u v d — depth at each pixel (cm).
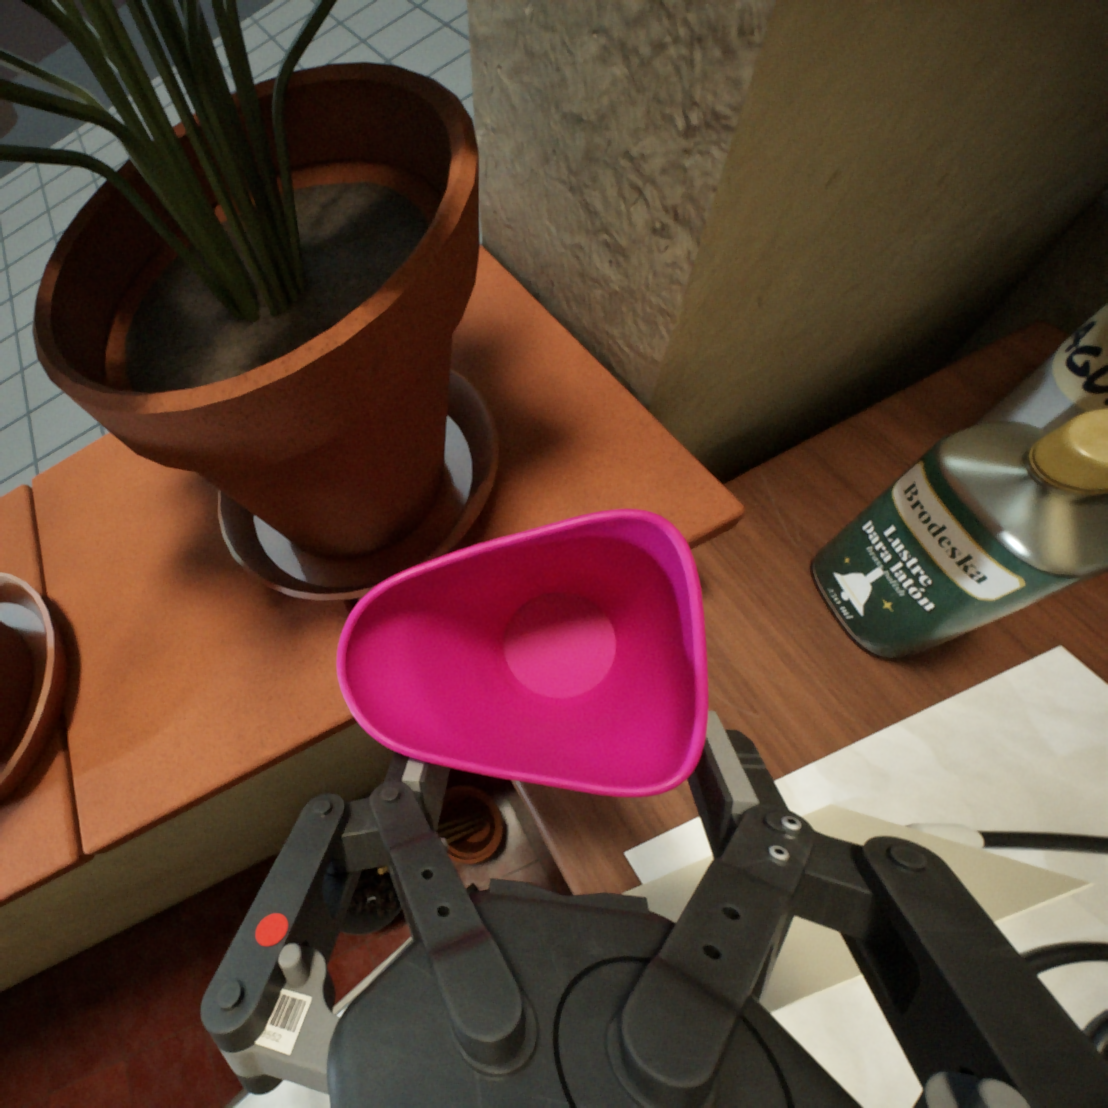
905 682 27.7
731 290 23.9
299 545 28.6
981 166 23.7
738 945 8.4
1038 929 23.0
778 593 31.0
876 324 31.5
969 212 26.1
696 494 25.8
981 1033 7.2
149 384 20.4
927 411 32.4
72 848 28.3
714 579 32.3
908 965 9.7
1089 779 24.3
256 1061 9.7
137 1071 105.0
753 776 12.5
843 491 32.1
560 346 31.5
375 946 101.5
